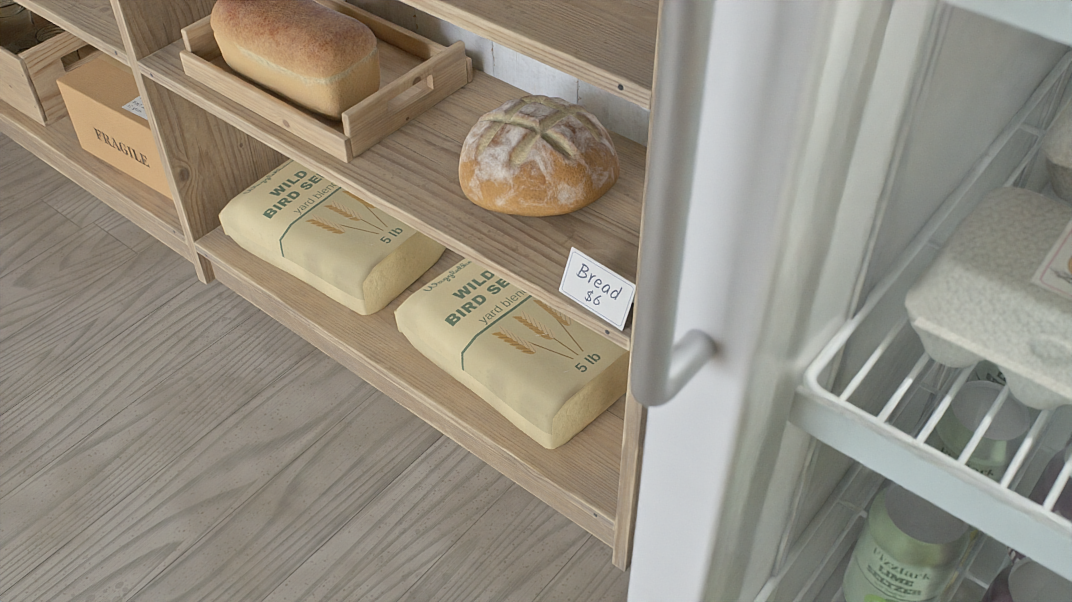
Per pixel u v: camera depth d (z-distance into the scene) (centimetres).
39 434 159.1
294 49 130.7
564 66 94.4
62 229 192.5
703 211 42.4
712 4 31.1
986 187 78.0
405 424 160.2
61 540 145.9
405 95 142.2
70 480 153.1
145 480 153.1
